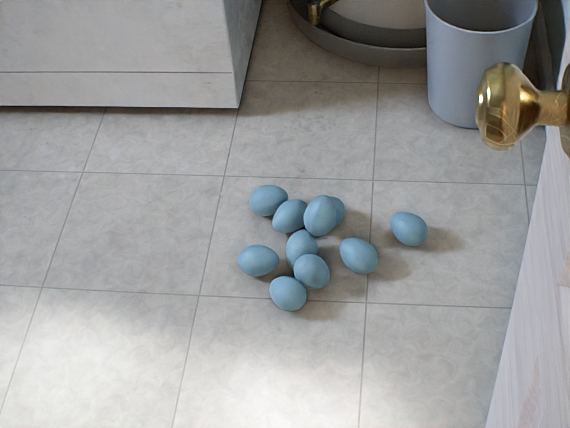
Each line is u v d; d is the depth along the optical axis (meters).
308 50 2.076
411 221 1.621
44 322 1.589
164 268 1.658
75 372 1.513
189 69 1.837
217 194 1.779
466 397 1.435
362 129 1.881
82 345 1.551
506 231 1.668
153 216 1.749
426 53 1.968
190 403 1.460
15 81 1.907
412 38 2.011
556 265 0.587
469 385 1.449
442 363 1.482
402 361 1.490
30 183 1.834
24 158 1.887
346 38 2.078
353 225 1.702
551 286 0.602
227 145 1.873
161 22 1.751
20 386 1.499
